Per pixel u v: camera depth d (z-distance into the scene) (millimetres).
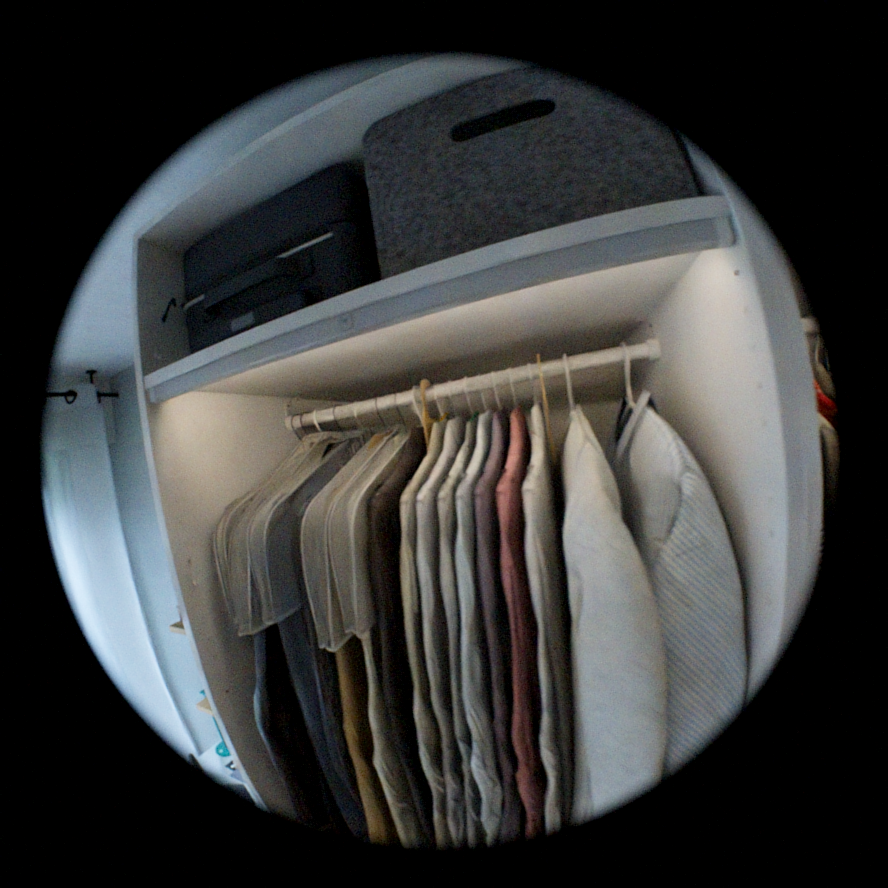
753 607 293
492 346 592
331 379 645
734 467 320
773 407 238
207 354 409
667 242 250
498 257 290
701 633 291
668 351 465
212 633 502
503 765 382
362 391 832
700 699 286
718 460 357
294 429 740
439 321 421
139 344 456
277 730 483
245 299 445
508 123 390
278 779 538
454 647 407
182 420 513
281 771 474
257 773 502
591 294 400
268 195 450
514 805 395
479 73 305
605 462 381
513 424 518
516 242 284
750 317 247
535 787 386
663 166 262
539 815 393
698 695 287
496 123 388
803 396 222
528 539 385
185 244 507
